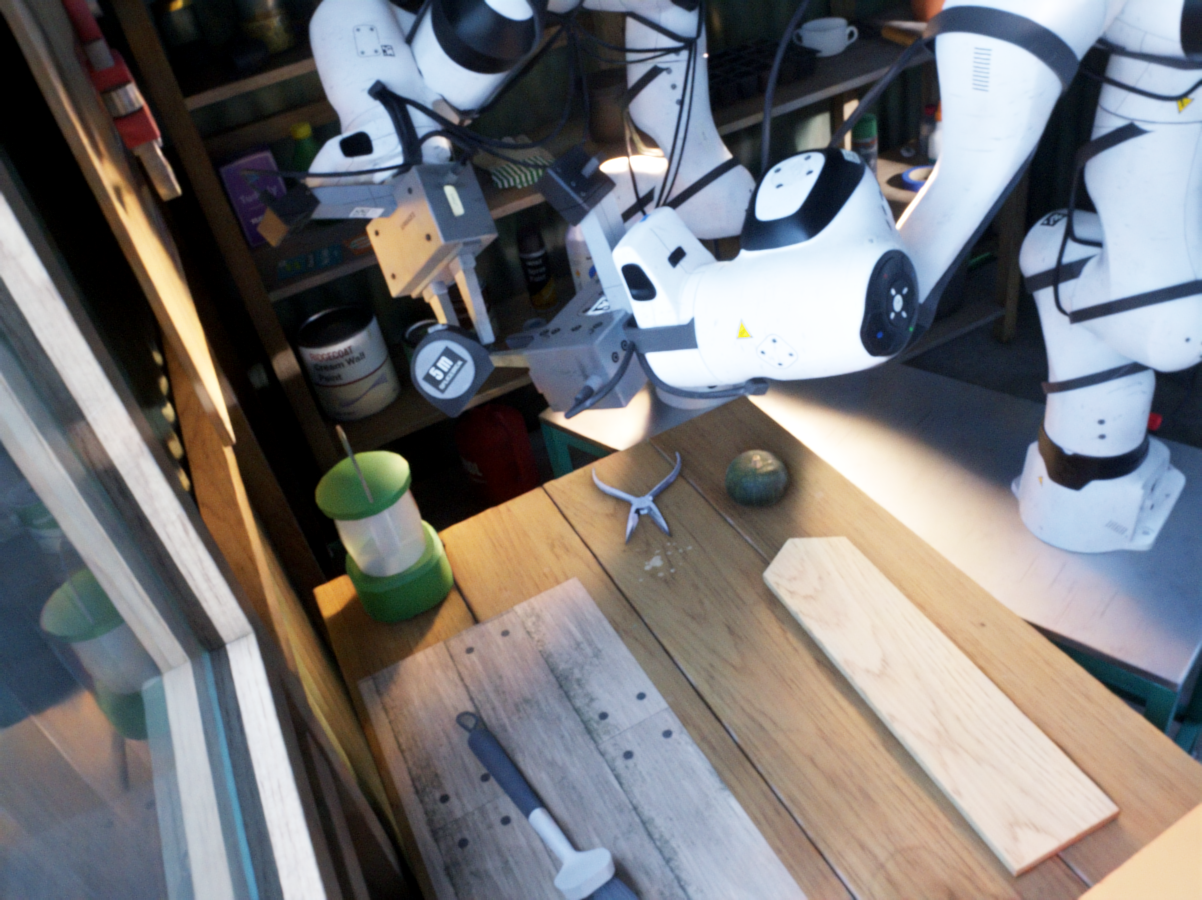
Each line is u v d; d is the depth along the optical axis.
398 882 0.811
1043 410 1.399
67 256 0.861
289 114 1.963
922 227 0.759
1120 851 0.721
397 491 0.977
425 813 0.859
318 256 1.834
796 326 0.620
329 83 0.873
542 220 2.378
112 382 0.509
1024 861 0.717
